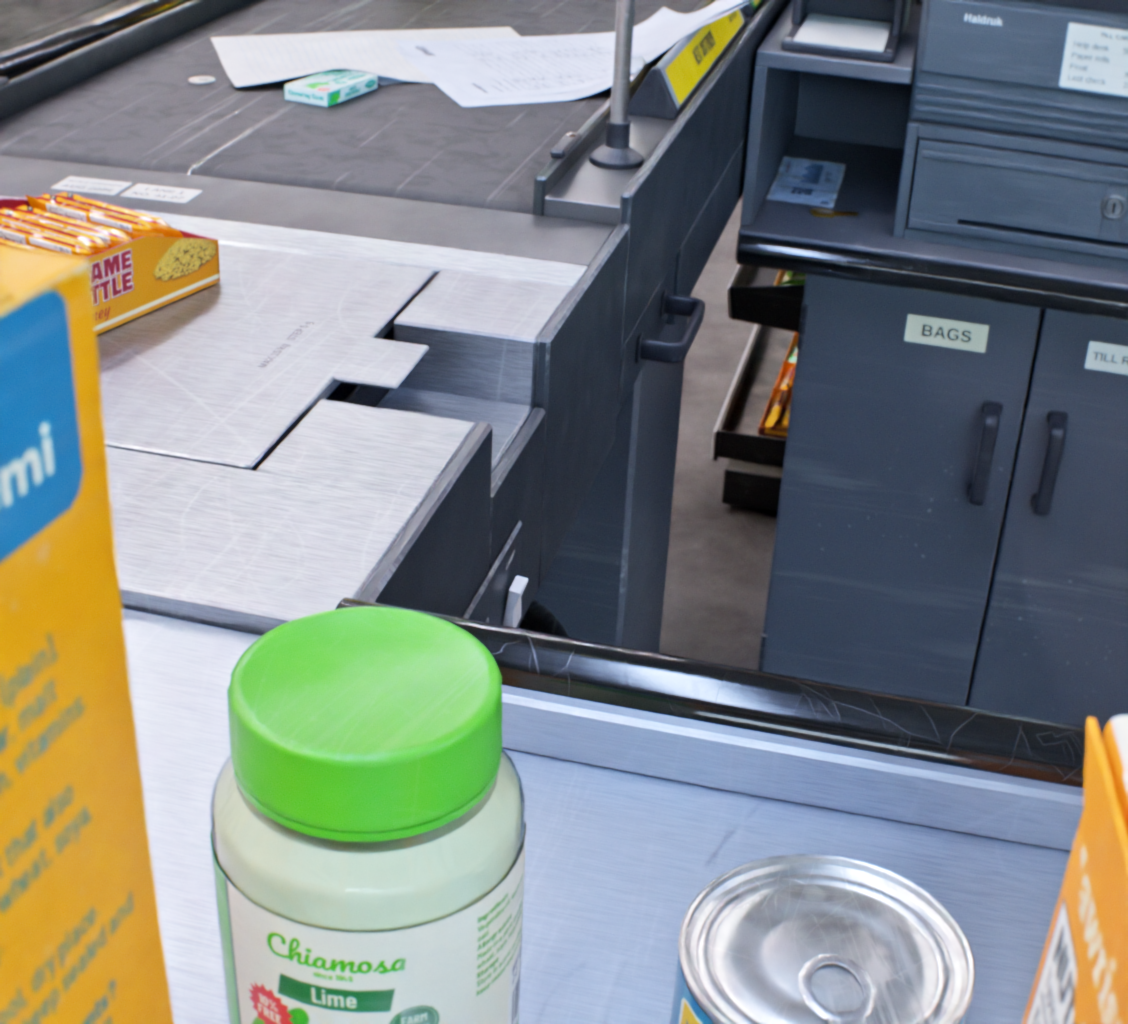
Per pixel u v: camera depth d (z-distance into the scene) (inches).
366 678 15.35
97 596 8.36
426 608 28.95
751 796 22.57
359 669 15.48
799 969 17.52
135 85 53.13
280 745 14.39
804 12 66.14
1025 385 66.49
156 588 25.78
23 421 7.43
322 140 48.07
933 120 62.69
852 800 22.20
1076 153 61.56
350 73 53.48
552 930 20.03
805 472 70.72
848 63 61.20
